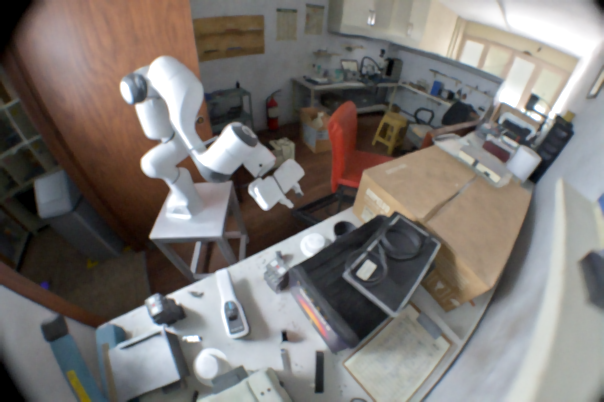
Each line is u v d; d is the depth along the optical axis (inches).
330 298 15.65
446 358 18.94
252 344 19.95
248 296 24.02
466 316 22.64
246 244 61.46
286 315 22.80
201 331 20.09
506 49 123.97
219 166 19.80
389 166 30.22
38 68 14.72
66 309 15.24
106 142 31.26
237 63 82.69
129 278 48.15
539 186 43.29
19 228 41.35
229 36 71.28
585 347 2.12
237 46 76.50
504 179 32.25
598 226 5.11
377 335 21.35
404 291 15.38
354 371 18.40
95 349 17.05
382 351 19.97
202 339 19.45
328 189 82.28
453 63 93.98
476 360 15.65
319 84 91.04
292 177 26.10
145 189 43.87
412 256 17.35
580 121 32.15
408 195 25.85
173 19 25.30
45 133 21.81
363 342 20.89
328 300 15.53
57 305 14.04
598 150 16.94
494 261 18.95
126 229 47.63
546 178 40.49
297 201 76.46
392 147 102.78
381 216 22.24
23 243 41.72
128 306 42.42
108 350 13.93
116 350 14.20
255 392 12.62
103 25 18.47
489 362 13.50
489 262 18.87
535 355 2.57
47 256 45.12
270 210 72.46
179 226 34.90
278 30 81.12
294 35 87.03
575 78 73.58
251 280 25.59
